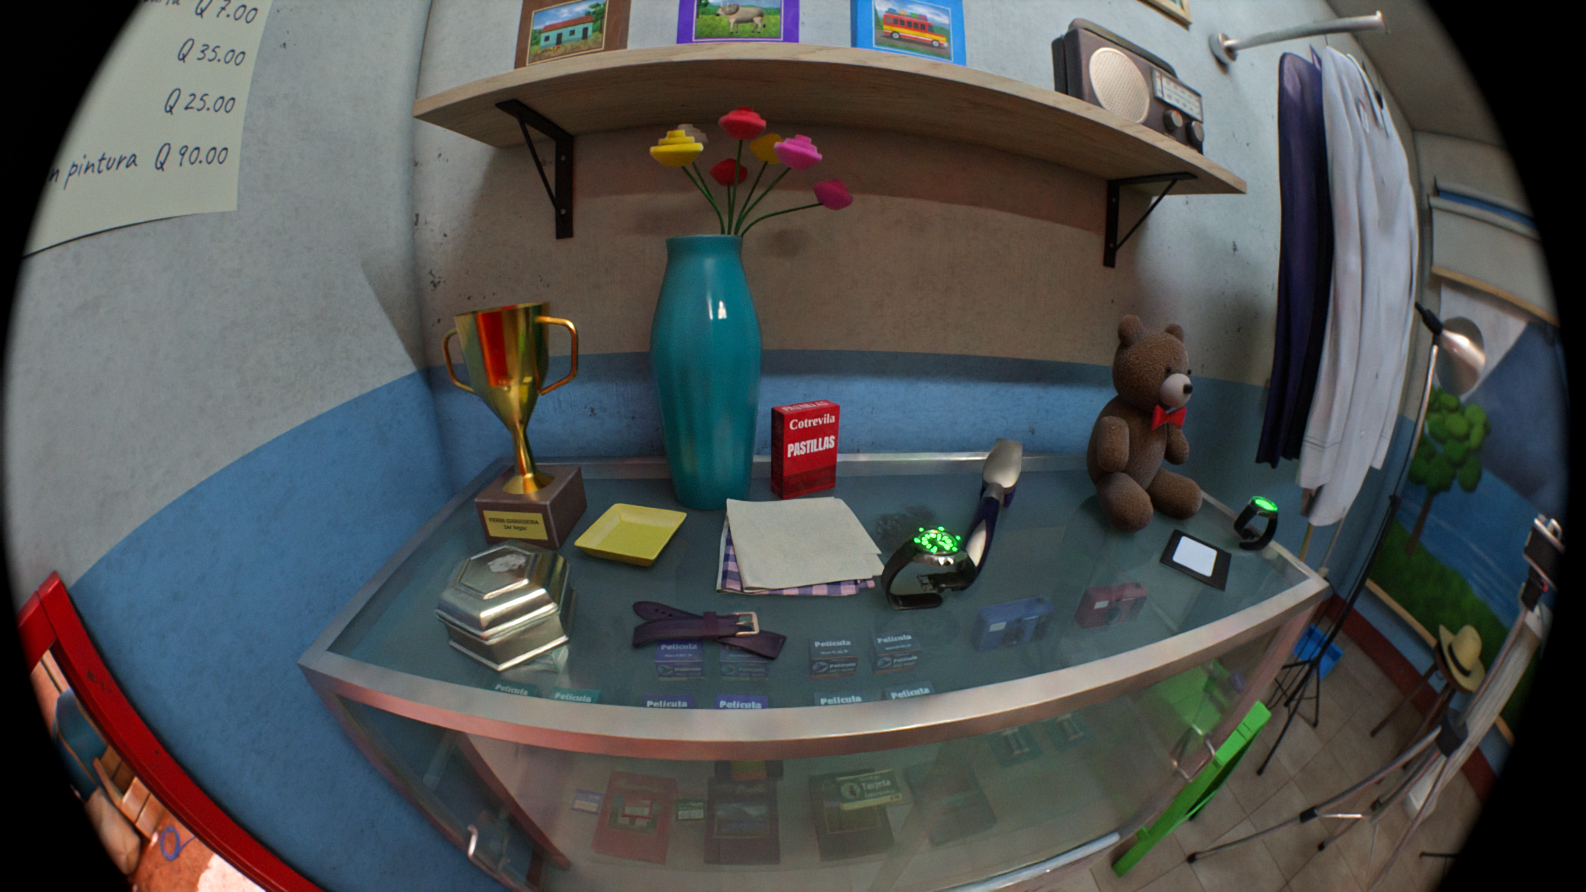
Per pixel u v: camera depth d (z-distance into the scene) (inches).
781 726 10.13
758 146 16.17
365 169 14.39
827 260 22.44
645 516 18.59
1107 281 23.36
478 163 18.68
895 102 15.71
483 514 16.07
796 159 14.13
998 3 16.65
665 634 12.38
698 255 16.31
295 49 6.69
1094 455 20.07
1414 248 8.09
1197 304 24.05
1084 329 24.48
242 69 4.54
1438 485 21.98
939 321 23.92
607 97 14.52
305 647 11.92
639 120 17.91
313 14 6.44
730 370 17.47
